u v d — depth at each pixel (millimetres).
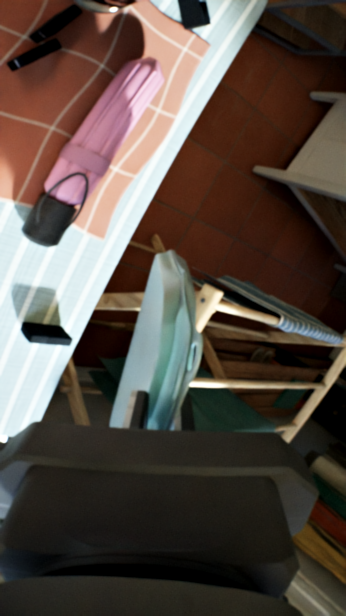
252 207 1853
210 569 79
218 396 970
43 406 553
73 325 514
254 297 851
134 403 188
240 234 1900
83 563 78
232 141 1586
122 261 1594
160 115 427
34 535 89
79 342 1676
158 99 414
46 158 383
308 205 1731
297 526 130
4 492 126
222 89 1420
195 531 96
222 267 1945
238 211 1815
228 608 58
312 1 902
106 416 1464
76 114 374
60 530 92
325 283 2616
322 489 1437
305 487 123
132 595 58
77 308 504
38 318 478
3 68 305
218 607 57
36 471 117
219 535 94
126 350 1859
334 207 1802
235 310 611
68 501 105
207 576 78
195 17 348
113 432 139
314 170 1506
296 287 2423
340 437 2237
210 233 1786
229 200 1749
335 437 2258
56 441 131
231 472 121
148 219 1560
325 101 1641
